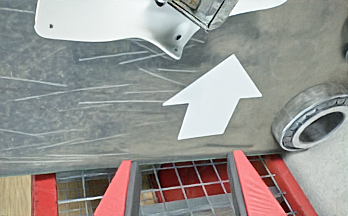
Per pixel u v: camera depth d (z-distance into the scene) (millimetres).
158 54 293
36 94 283
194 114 378
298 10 307
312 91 411
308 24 326
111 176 1143
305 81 403
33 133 319
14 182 1105
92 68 281
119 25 232
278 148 527
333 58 385
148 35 249
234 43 313
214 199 544
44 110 301
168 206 505
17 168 353
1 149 322
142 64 296
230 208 557
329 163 547
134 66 295
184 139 416
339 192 530
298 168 610
